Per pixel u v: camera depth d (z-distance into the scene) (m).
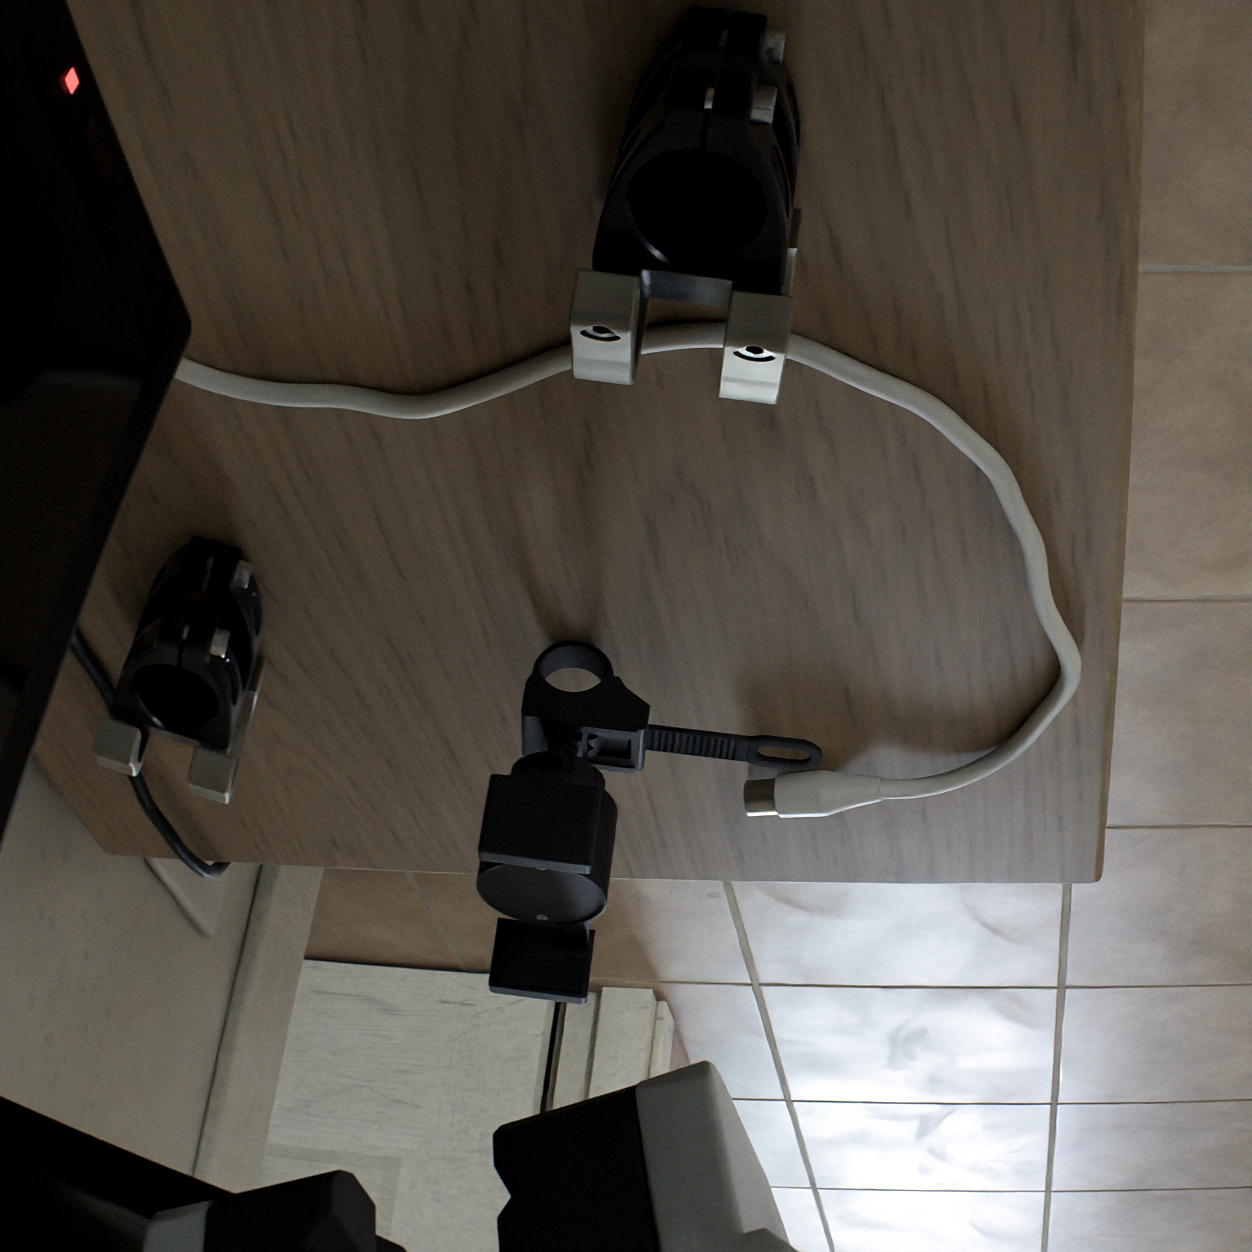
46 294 0.315
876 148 0.419
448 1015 1.909
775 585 0.551
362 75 0.406
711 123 0.359
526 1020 1.903
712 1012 1.994
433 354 0.481
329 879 1.815
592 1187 0.099
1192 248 1.094
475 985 1.932
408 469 0.519
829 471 0.509
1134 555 1.330
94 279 0.334
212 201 0.439
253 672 0.587
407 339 0.477
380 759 0.645
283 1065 1.873
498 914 1.843
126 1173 0.122
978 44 0.393
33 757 0.690
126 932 0.768
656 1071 1.920
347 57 0.402
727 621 0.567
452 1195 1.774
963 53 0.395
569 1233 0.096
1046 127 0.410
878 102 0.408
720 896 1.776
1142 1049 2.015
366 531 0.542
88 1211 0.123
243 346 0.481
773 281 0.385
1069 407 0.483
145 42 0.397
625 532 0.536
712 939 1.851
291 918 0.940
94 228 0.334
